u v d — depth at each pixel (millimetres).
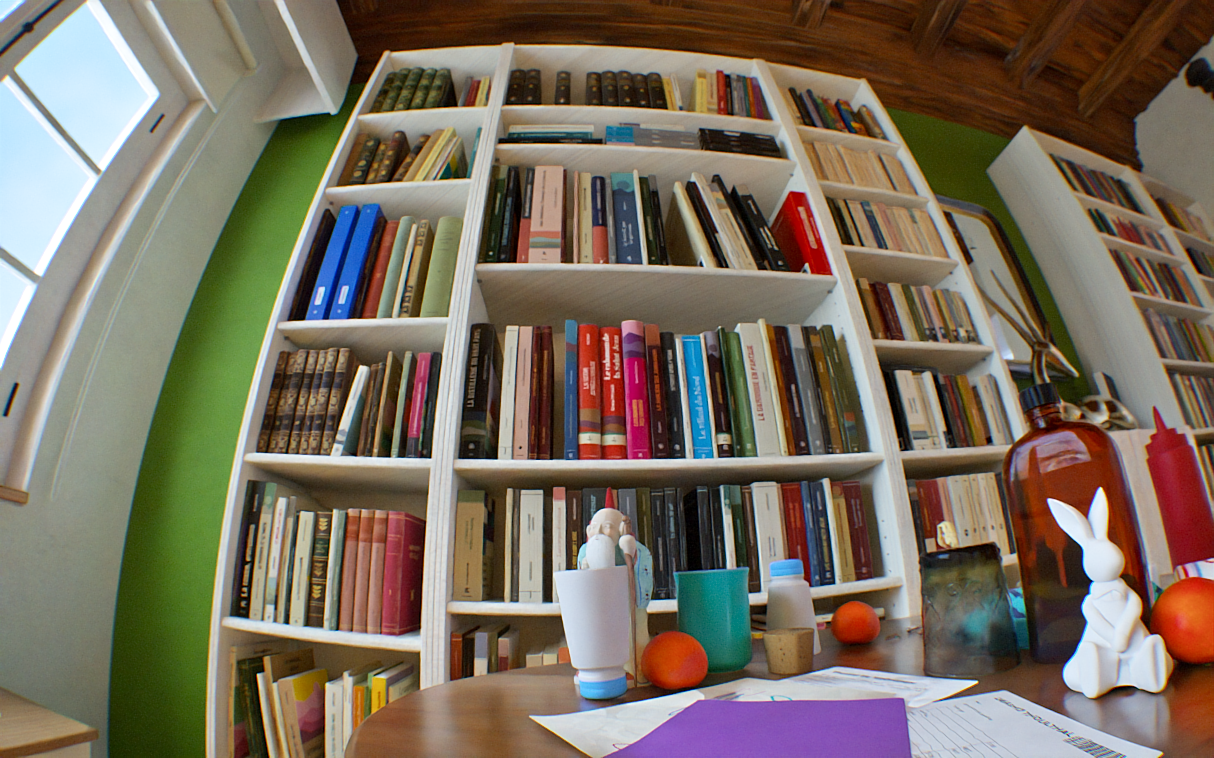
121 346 902
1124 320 1078
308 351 853
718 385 869
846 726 218
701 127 1188
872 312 947
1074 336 1286
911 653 374
